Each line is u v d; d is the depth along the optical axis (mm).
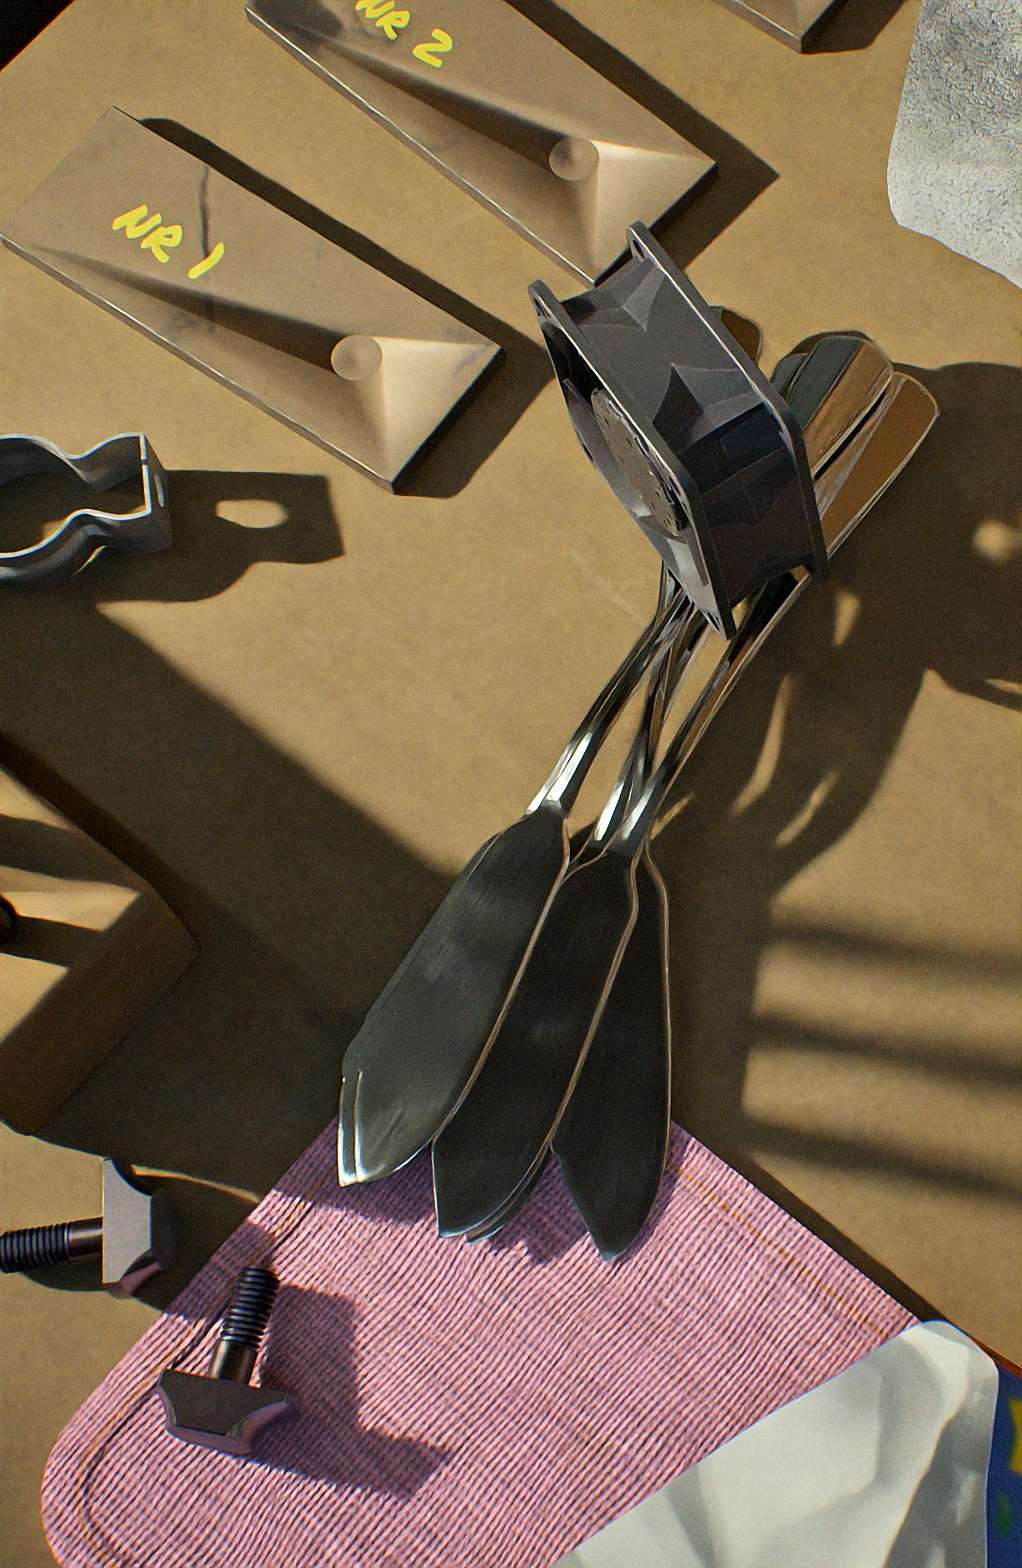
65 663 585
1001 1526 440
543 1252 528
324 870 564
